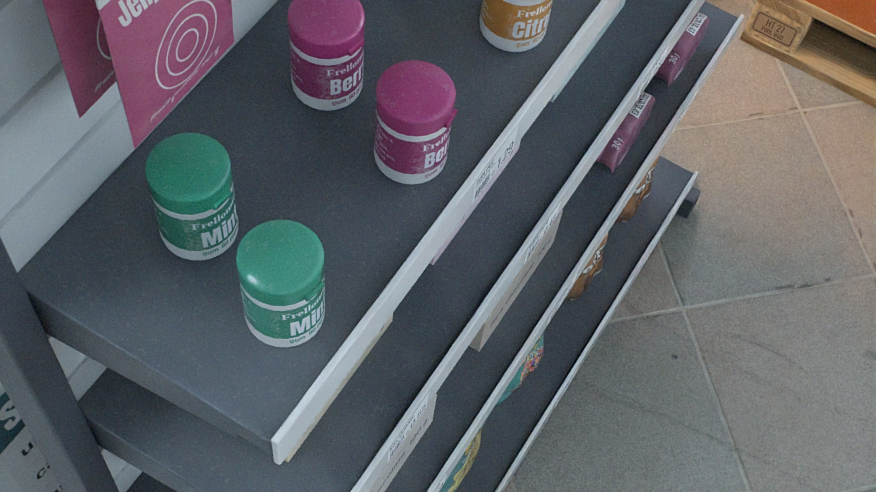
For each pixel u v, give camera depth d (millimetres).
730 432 1765
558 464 1715
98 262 794
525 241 1071
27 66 683
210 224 765
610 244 1753
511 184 1110
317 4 819
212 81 876
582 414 1757
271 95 875
